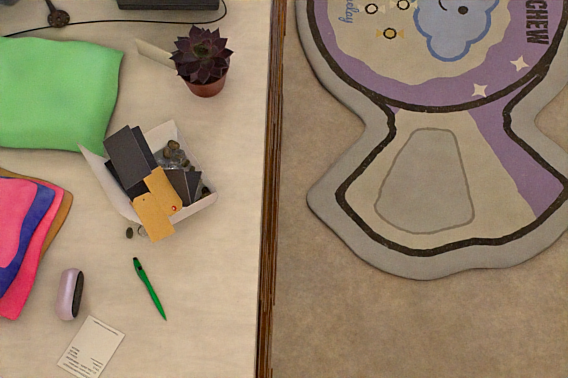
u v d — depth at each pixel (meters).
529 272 3.767
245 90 2.980
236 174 2.907
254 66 3.002
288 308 3.749
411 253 3.784
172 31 3.040
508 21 4.045
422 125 3.927
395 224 3.817
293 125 3.954
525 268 3.771
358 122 3.951
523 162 3.875
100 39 3.038
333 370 3.680
